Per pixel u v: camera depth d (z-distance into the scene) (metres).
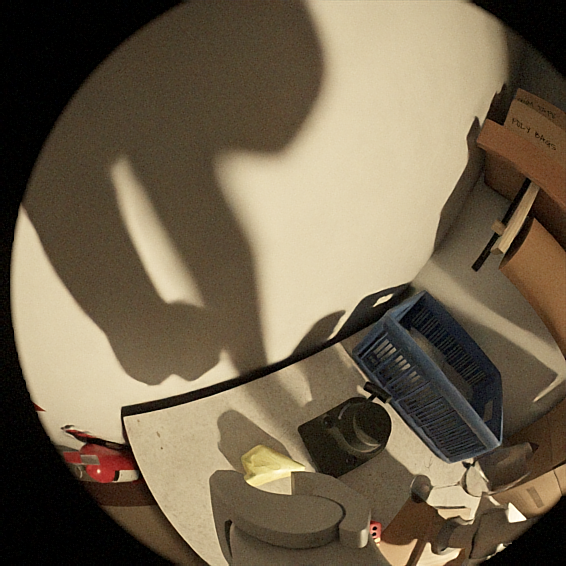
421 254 0.433
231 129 0.062
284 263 0.161
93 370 0.059
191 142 0.054
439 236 0.441
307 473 0.095
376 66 0.060
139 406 0.136
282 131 0.078
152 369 0.125
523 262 0.192
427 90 0.088
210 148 0.063
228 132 0.062
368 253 0.246
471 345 0.414
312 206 0.134
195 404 0.187
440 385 0.244
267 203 0.110
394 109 0.098
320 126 0.087
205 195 0.079
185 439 0.138
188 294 0.113
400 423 0.295
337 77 0.062
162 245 0.078
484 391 0.342
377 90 0.078
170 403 0.188
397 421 0.298
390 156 0.138
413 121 0.115
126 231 0.055
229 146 0.068
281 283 0.177
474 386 0.396
